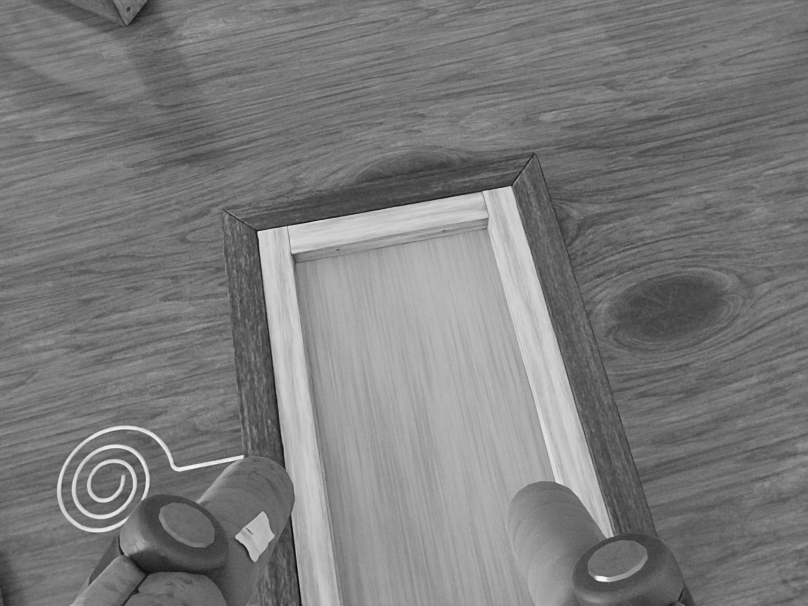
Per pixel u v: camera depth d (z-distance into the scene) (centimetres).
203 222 22.6
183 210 22.8
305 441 17.9
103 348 21.0
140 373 20.7
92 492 18.1
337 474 18.3
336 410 18.9
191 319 21.3
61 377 20.7
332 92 24.5
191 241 22.4
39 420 20.2
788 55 24.7
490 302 20.1
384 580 17.2
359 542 17.6
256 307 19.3
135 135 24.0
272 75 24.9
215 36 25.7
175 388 20.4
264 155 23.6
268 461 13.1
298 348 18.9
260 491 11.8
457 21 25.7
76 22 26.1
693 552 18.3
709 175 22.8
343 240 20.1
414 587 17.2
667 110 23.9
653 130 23.6
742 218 22.2
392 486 18.1
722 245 21.8
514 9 25.8
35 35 25.9
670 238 21.9
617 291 21.3
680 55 24.8
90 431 20.0
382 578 17.3
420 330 19.8
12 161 23.8
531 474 18.1
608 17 25.6
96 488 19.4
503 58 24.9
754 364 20.3
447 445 18.5
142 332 21.2
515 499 13.1
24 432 20.1
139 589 8.3
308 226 20.3
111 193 23.1
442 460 18.3
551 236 20.0
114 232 22.6
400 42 25.3
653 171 22.9
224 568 9.7
